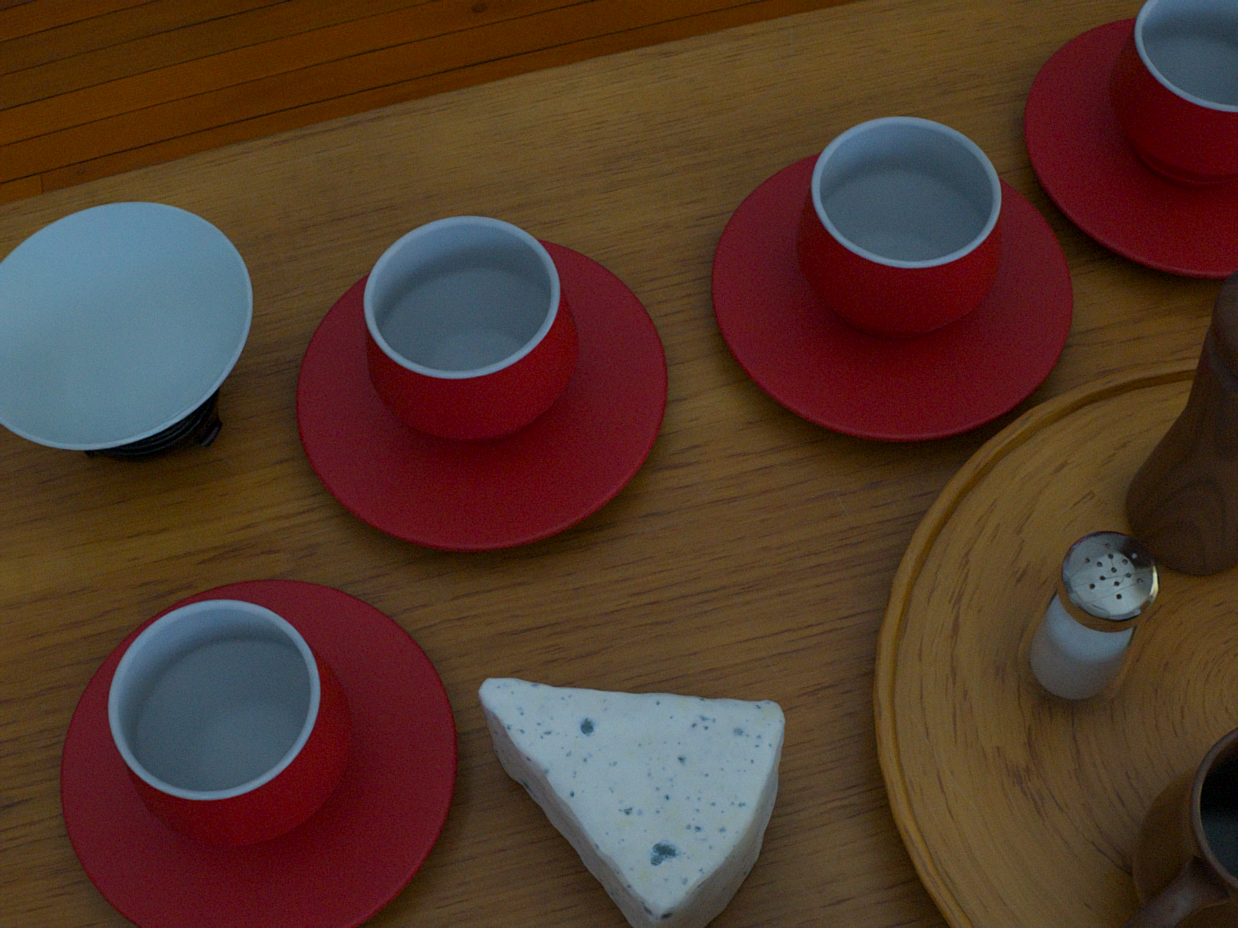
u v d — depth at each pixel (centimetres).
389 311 74.5
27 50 191.0
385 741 69.0
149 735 66.9
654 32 186.5
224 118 184.3
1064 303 76.5
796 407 74.7
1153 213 79.1
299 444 77.5
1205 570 68.2
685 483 75.6
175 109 185.3
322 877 66.5
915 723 66.7
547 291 74.3
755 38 87.2
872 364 76.0
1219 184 78.7
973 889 63.5
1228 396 59.2
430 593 73.8
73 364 75.5
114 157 182.7
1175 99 74.0
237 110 184.7
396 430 75.7
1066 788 65.1
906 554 69.5
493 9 189.4
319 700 62.7
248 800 61.7
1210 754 55.8
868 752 69.4
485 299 76.2
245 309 72.6
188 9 192.3
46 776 70.7
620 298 77.9
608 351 76.8
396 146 85.2
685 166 83.6
